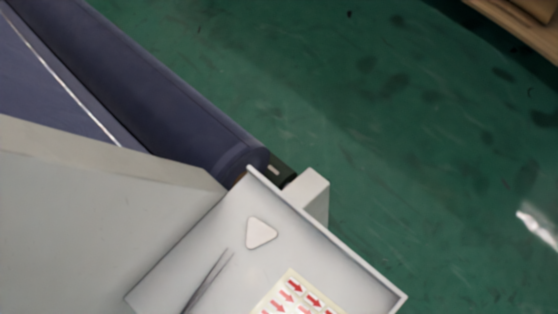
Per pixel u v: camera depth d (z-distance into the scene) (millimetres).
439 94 1698
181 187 506
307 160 1629
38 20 1209
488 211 1489
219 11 1968
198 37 1913
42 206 341
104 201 407
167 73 1062
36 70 769
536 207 1474
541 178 1517
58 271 411
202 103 1013
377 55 1796
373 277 541
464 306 1364
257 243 570
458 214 1496
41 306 420
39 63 820
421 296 1395
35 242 359
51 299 428
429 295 1393
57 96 732
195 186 537
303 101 1731
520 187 1512
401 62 1773
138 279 562
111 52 1078
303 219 582
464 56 1766
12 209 314
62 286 432
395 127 1654
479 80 1712
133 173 427
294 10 1932
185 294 554
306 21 1899
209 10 1977
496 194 1511
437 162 1583
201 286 557
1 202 300
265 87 1772
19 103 587
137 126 1025
